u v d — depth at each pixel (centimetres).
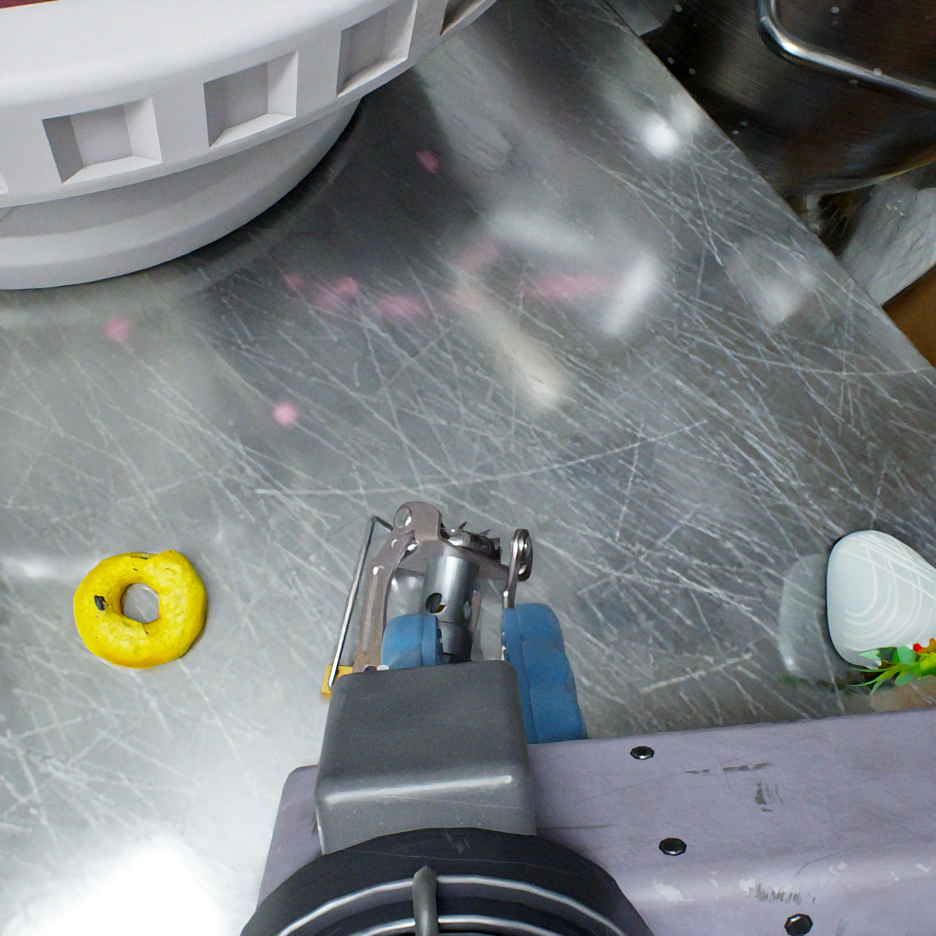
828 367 38.9
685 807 17.7
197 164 21.5
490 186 38.8
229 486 33.6
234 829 30.4
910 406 39.0
